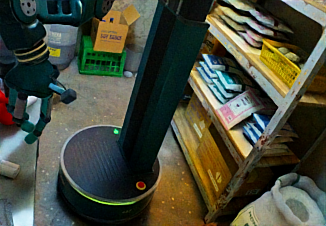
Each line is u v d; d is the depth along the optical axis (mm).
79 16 587
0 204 465
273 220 1137
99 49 2325
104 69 2491
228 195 1396
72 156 1366
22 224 478
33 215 500
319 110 1351
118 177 1347
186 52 1038
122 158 1457
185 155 1855
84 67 2536
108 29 2237
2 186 525
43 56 479
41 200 1383
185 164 1918
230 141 1418
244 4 1508
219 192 1546
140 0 2494
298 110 1478
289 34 1562
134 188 1324
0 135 624
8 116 624
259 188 1615
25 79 465
